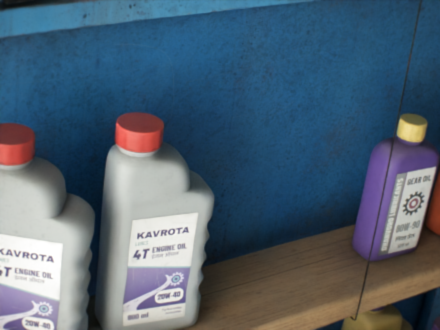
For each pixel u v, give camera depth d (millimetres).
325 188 1370
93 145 1117
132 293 1078
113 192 1025
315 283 1247
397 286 1274
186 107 1167
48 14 985
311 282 1248
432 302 1624
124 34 1072
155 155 1019
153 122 1017
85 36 1045
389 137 1397
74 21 1006
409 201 1276
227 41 1156
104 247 1070
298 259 1290
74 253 984
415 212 1293
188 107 1169
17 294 1011
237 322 1159
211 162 1229
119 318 1089
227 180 1259
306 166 1328
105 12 1021
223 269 1250
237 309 1181
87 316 1074
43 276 999
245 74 1194
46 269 994
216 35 1143
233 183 1267
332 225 1415
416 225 1307
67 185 1122
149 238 1051
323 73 1266
